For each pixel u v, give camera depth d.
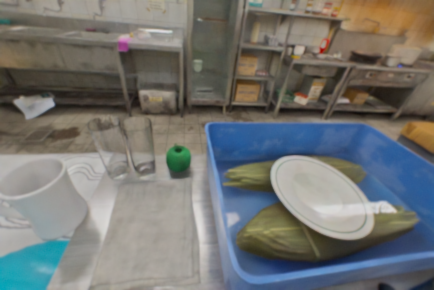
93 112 2.283
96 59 1.840
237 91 2.487
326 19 2.456
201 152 1.837
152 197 0.400
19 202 0.251
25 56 1.749
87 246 0.314
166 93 2.205
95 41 1.746
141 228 0.343
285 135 0.479
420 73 2.429
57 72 2.230
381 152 0.461
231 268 0.216
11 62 1.764
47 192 0.267
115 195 0.401
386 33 2.667
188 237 0.336
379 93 3.102
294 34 2.517
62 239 0.318
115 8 2.108
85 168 0.452
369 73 2.331
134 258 0.302
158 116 2.349
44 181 0.324
